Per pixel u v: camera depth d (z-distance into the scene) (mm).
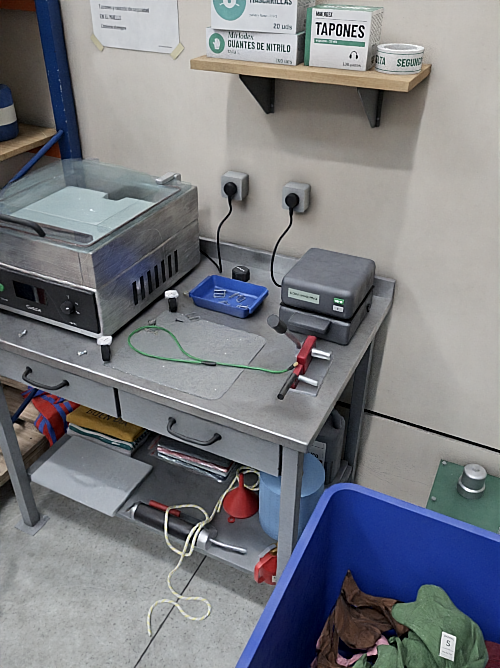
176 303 1765
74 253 1456
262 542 1844
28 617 1894
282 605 1166
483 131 1475
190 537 1800
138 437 2136
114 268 1530
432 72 1459
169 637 1843
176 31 1692
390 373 1959
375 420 2087
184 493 2001
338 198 1732
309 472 1807
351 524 1421
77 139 2018
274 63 1443
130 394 1519
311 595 1380
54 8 1790
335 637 1329
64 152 2019
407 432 2051
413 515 1325
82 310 1537
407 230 1689
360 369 1902
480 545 1281
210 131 1805
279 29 1397
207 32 1477
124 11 1731
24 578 2007
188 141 1856
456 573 1347
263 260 1922
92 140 2017
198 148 1853
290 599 1213
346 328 1558
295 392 1433
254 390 1438
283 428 1331
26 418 2447
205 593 1965
